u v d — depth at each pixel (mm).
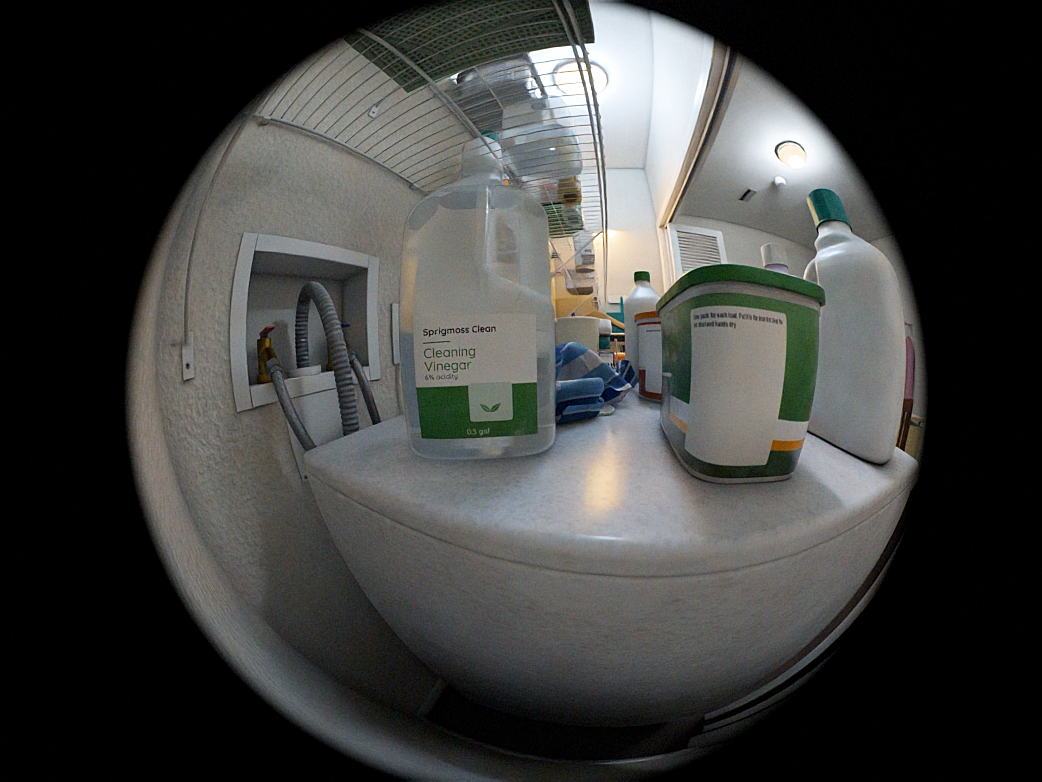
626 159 1291
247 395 159
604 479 138
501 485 137
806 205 693
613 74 439
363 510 135
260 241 133
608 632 94
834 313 90
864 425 58
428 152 379
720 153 815
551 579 95
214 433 110
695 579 74
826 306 100
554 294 1835
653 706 114
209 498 85
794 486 82
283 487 201
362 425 350
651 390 327
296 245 190
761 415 93
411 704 237
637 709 124
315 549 227
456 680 234
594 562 87
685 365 138
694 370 124
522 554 97
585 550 88
